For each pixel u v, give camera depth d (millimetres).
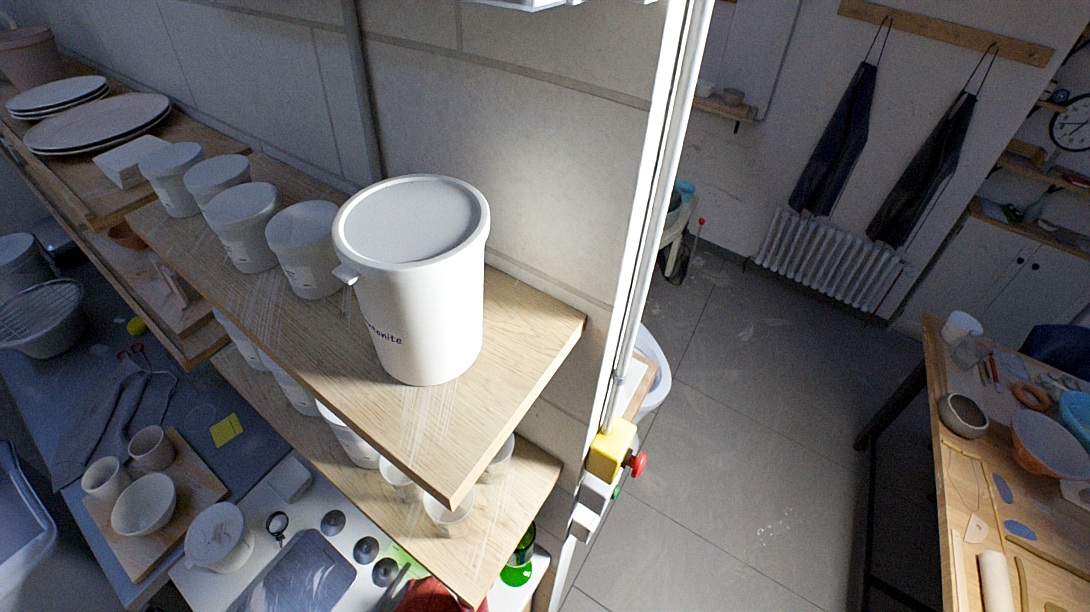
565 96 371
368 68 485
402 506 634
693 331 2737
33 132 719
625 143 364
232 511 883
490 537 612
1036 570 1018
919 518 1921
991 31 1800
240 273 514
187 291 894
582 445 643
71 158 714
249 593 852
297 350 437
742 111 2468
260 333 450
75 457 1026
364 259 319
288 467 1031
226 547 832
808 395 2422
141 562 870
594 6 316
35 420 1098
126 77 973
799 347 2680
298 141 653
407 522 618
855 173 2462
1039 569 1019
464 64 410
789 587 1717
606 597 1688
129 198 625
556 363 459
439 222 359
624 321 541
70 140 727
